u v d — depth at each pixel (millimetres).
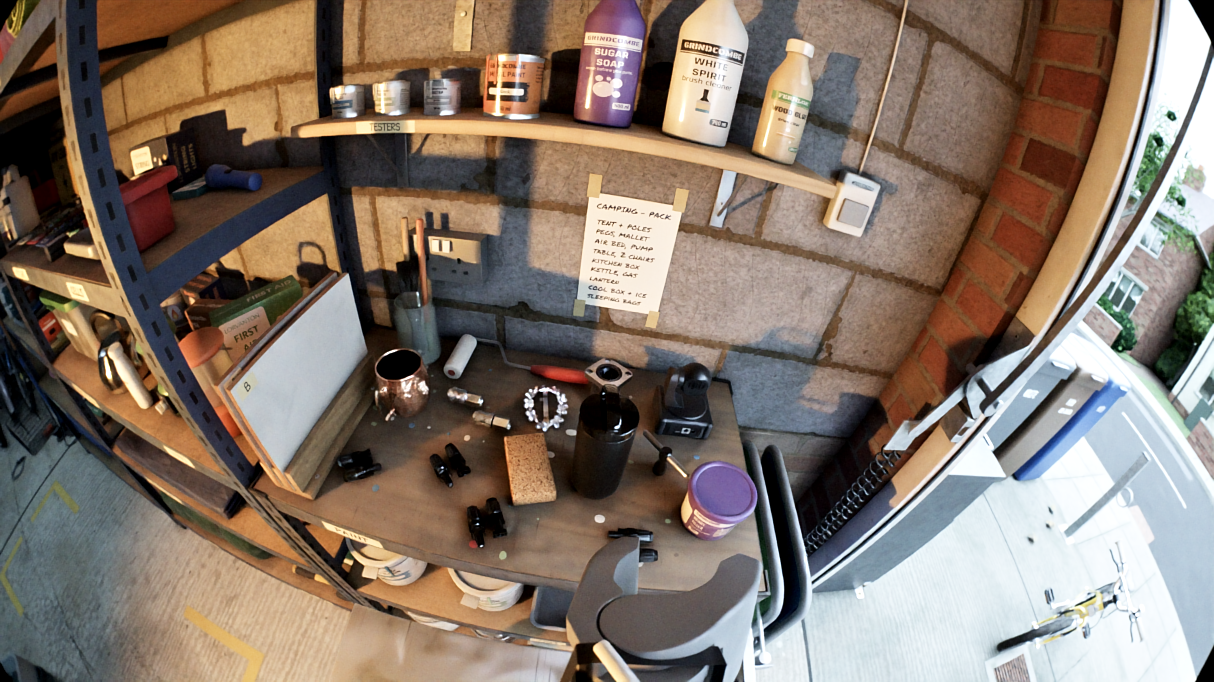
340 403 562
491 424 629
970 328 559
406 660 335
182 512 863
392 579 715
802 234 619
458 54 484
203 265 351
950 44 372
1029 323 437
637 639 144
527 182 610
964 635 1025
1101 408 1234
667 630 149
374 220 661
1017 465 1606
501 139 568
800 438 925
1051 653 800
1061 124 308
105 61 245
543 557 483
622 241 659
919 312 678
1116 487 1047
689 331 760
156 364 296
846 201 544
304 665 804
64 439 899
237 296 794
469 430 633
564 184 608
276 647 812
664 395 681
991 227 506
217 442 399
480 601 694
